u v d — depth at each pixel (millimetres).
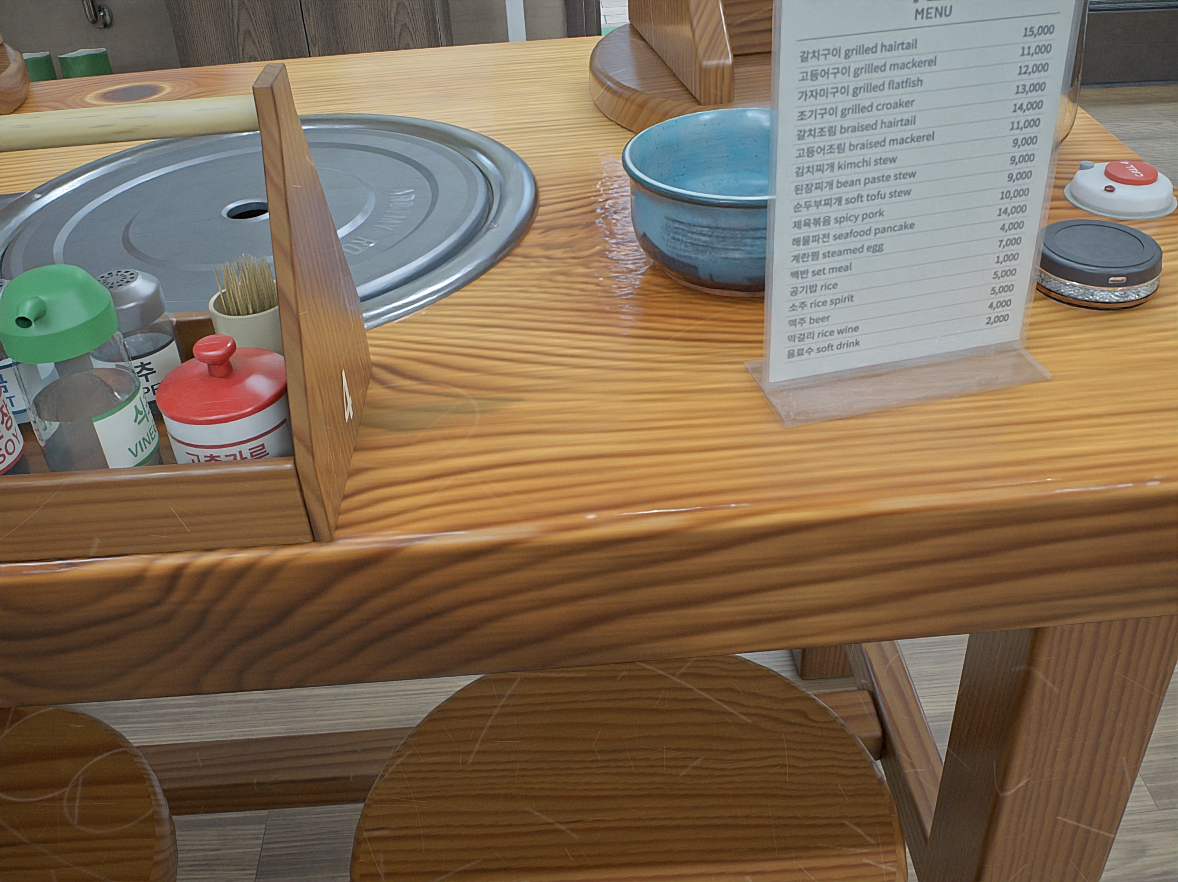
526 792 708
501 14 2797
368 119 880
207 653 502
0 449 472
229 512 462
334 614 494
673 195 590
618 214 726
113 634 493
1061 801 700
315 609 491
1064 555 501
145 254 703
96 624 489
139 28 2756
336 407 495
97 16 2669
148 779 729
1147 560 506
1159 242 661
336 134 861
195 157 837
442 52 1038
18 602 479
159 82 1015
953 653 1379
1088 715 655
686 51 799
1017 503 482
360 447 529
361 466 517
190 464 455
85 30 2749
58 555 471
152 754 1079
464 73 983
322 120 886
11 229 755
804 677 1351
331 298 499
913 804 984
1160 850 1139
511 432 533
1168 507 489
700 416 536
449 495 496
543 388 563
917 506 480
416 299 635
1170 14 2921
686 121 680
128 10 2730
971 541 492
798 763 716
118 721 1353
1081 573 508
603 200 745
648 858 665
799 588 502
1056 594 514
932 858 844
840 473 495
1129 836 1155
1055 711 651
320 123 885
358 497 498
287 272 437
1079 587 512
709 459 508
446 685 1379
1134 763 684
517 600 495
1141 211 686
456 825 690
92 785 726
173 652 501
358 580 483
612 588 495
